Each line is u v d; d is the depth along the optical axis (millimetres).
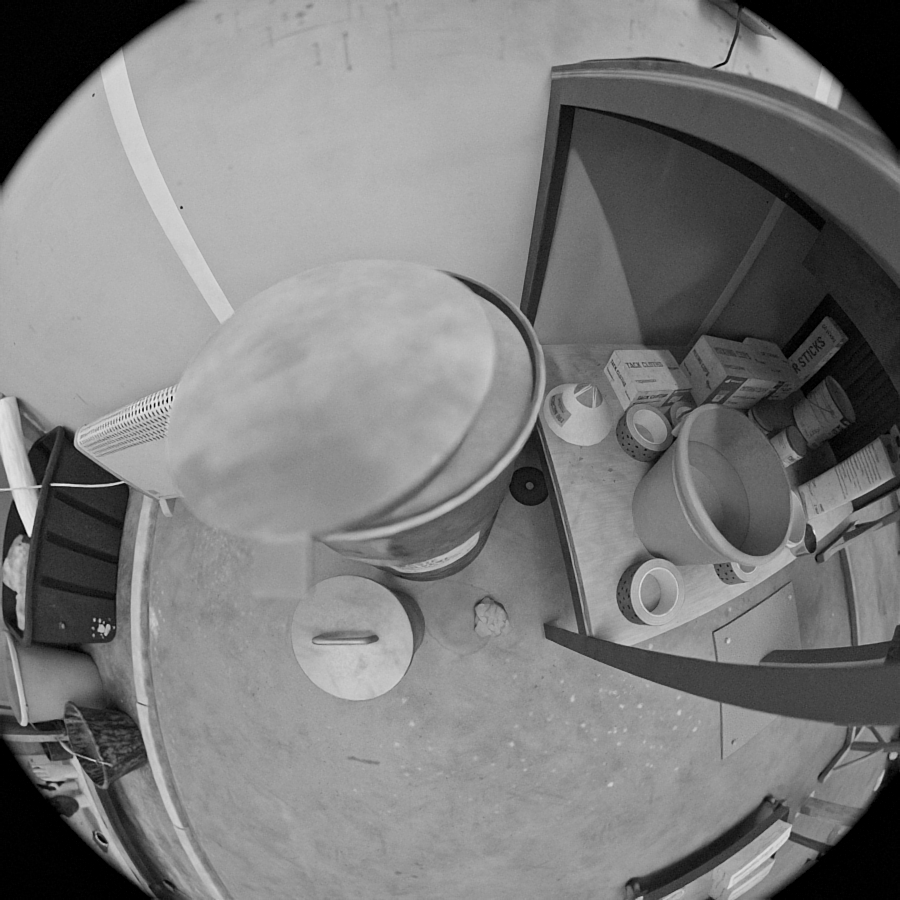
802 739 346
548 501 849
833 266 215
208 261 347
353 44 115
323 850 342
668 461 392
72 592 408
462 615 717
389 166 303
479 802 474
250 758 481
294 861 289
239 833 305
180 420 137
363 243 415
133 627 570
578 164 312
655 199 351
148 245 260
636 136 248
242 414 132
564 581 750
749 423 364
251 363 147
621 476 539
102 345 366
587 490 527
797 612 618
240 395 137
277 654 648
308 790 459
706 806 345
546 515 831
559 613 713
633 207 373
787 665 440
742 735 450
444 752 550
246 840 295
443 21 100
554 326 648
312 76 145
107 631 512
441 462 129
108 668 480
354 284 179
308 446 125
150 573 708
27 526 295
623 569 463
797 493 508
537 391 271
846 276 194
